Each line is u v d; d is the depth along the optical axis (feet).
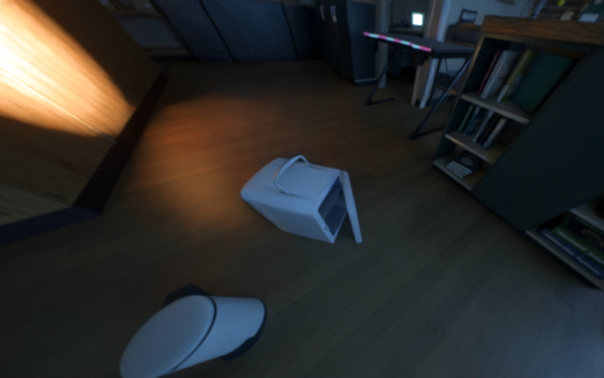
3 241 2.328
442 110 7.296
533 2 7.000
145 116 4.844
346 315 2.103
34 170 2.300
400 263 2.602
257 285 2.250
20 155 2.250
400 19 9.391
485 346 2.004
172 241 2.560
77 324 1.860
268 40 10.149
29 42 3.005
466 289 2.420
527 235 3.048
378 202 3.417
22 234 2.388
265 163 3.971
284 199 1.832
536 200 2.475
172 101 5.837
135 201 2.988
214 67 9.047
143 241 2.526
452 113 3.059
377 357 1.867
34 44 3.064
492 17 1.944
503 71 2.502
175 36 9.014
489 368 1.877
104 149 3.295
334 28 7.587
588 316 2.306
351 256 2.617
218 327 1.425
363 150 4.675
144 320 1.925
